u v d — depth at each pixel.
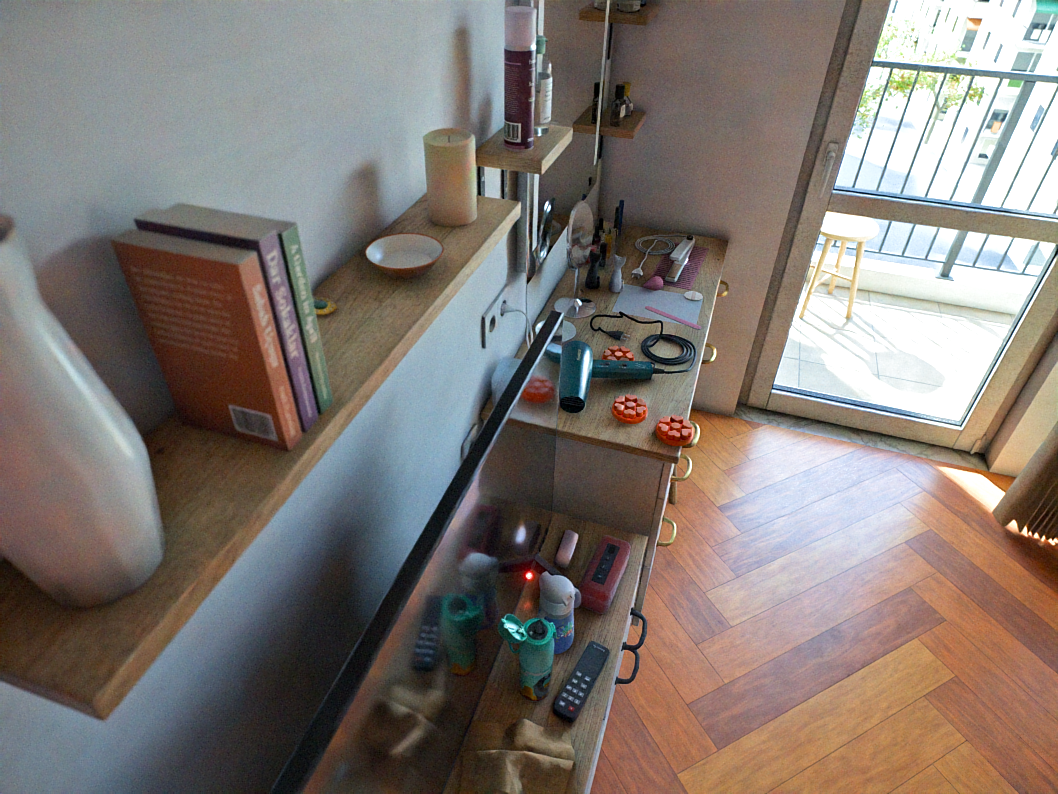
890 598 2.117
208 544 0.528
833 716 1.824
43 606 0.483
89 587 0.464
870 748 1.760
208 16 0.595
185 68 0.583
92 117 0.511
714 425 2.741
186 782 0.803
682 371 1.701
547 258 1.897
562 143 1.286
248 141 0.675
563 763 1.174
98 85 0.511
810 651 1.971
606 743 1.757
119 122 0.534
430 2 0.964
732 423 2.752
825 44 1.929
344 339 0.750
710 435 2.693
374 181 0.921
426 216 1.003
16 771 0.571
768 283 2.399
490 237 0.955
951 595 2.130
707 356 2.652
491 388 1.648
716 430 2.717
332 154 0.815
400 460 1.209
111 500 0.434
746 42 1.987
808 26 1.917
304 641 1.010
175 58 0.571
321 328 0.766
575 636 1.413
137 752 0.710
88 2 0.490
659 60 2.087
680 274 2.125
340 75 0.797
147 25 0.539
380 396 1.078
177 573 0.507
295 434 0.613
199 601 0.510
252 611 0.860
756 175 2.197
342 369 0.707
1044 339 2.315
